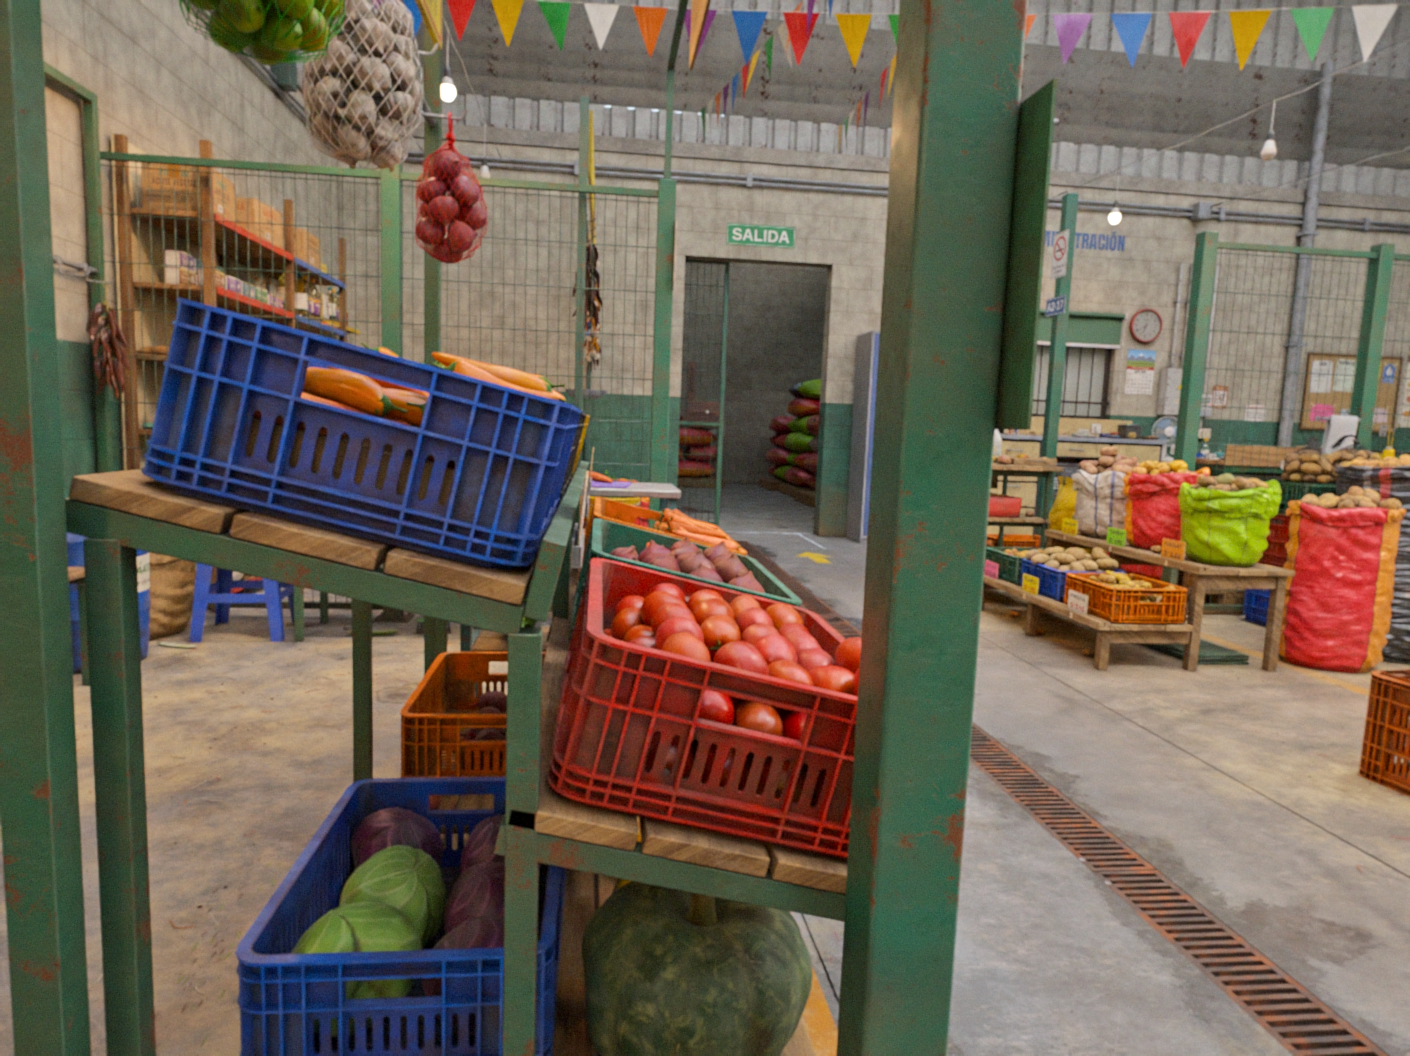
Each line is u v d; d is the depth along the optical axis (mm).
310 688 3052
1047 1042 1402
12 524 695
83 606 2957
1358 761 2726
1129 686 3467
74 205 3617
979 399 711
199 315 780
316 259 5543
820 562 6414
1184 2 7879
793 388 12844
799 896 877
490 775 1852
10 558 698
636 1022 987
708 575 1494
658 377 4105
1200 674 3689
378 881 1231
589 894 1474
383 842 1368
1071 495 5172
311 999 1009
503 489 814
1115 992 1536
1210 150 8114
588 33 7369
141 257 4096
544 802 859
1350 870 2016
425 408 797
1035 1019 1457
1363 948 1701
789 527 8643
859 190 7611
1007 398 708
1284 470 4618
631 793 867
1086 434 7802
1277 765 2665
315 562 784
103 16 3793
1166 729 2962
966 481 718
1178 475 4095
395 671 3292
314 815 2093
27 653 708
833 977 1548
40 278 694
